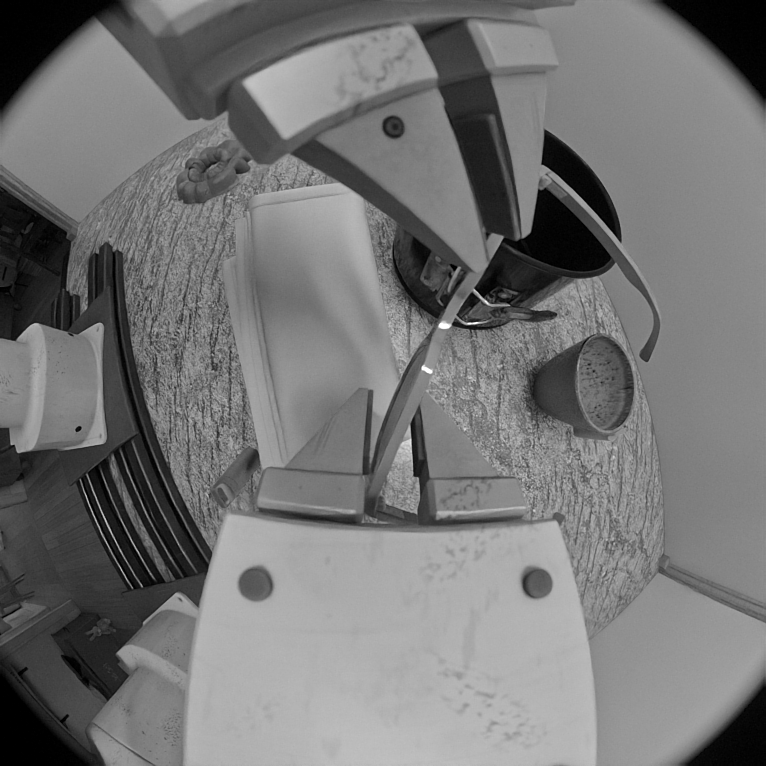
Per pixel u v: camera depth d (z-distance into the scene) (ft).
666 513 0.870
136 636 0.356
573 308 0.884
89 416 0.528
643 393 0.901
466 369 0.832
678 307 0.589
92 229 0.731
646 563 0.867
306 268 0.623
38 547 2.306
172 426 0.744
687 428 0.693
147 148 0.689
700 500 0.634
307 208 0.594
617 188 0.581
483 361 0.838
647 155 0.378
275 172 0.824
